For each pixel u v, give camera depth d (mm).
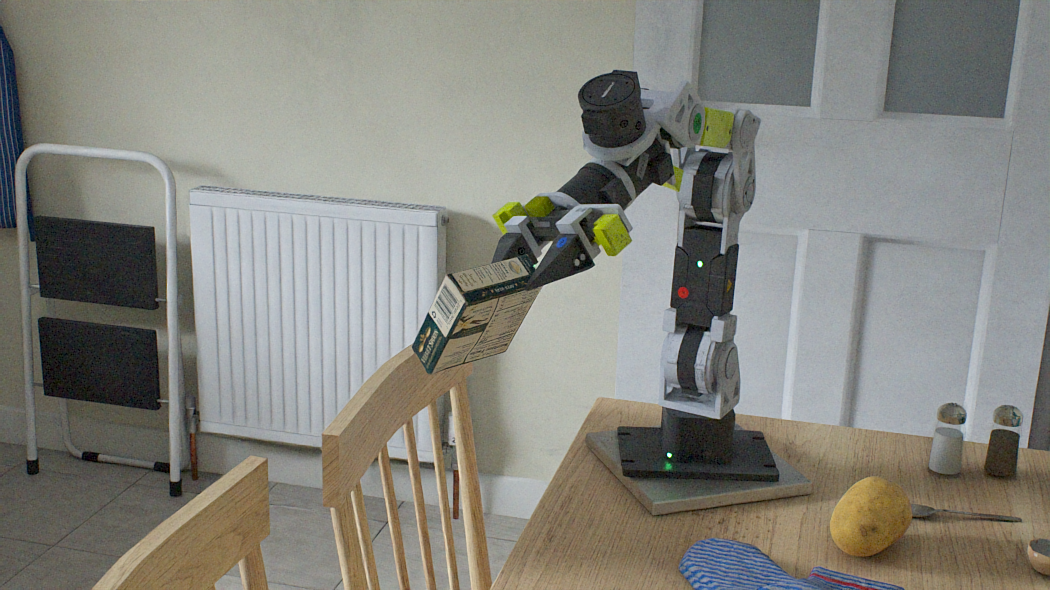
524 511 2999
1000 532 1378
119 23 2934
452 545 1627
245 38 2865
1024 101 2333
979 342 2477
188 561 1085
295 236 2862
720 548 1292
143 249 2931
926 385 2535
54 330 3037
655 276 2581
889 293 2501
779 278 2541
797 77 2425
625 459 1473
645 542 1334
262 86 2886
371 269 2834
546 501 1420
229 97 2915
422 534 1545
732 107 2459
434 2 2730
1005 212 2395
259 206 2860
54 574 2695
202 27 2884
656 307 2599
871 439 1615
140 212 3059
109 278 2976
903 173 2416
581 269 1107
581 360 2872
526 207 1169
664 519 1386
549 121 2738
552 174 2769
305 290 2891
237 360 2988
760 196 2489
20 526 2896
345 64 2821
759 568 1254
